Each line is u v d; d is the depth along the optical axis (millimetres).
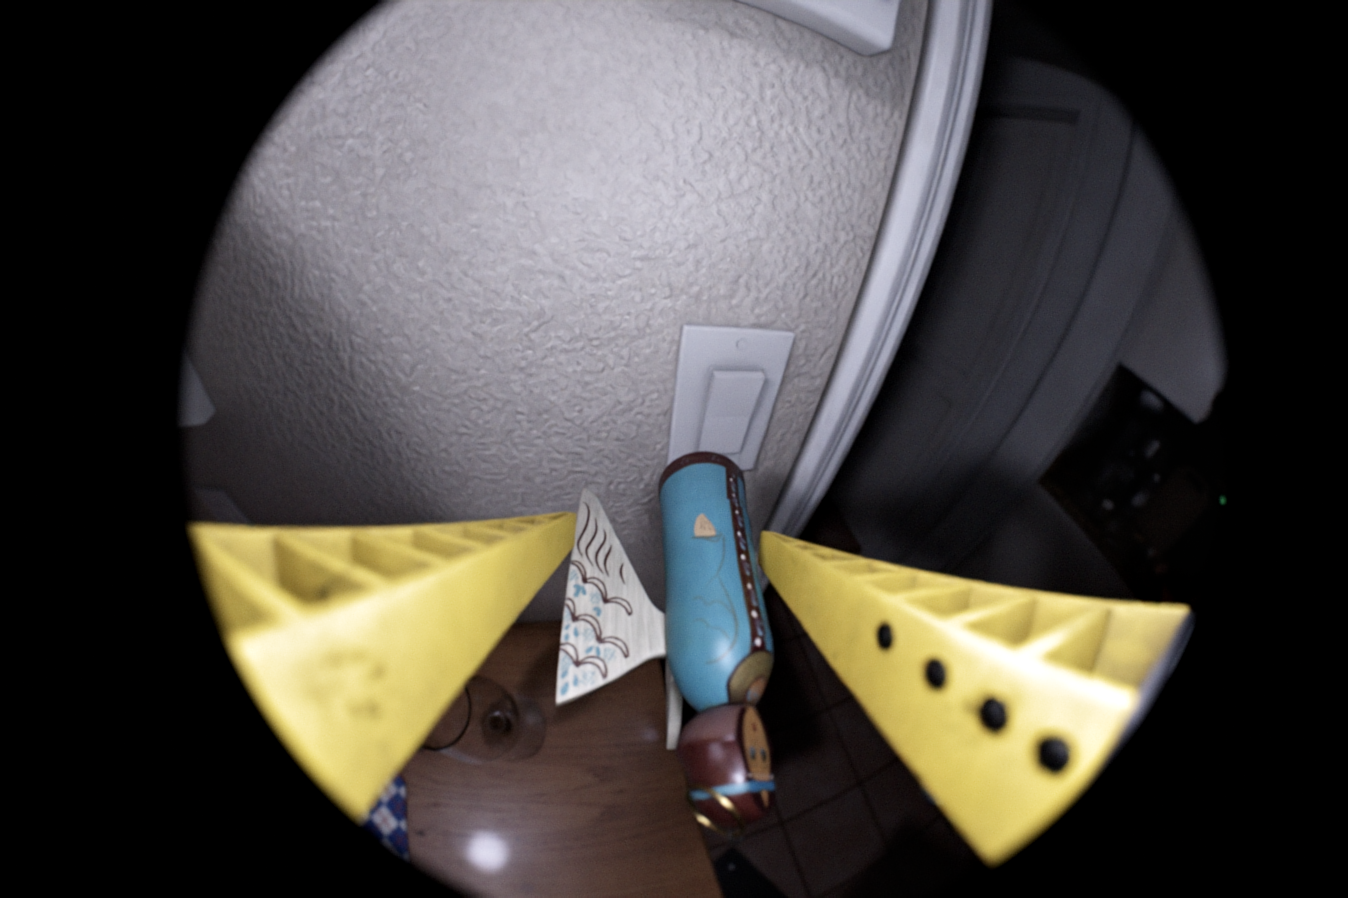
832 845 499
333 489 153
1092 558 565
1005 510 774
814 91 104
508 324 140
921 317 1145
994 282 818
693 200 129
